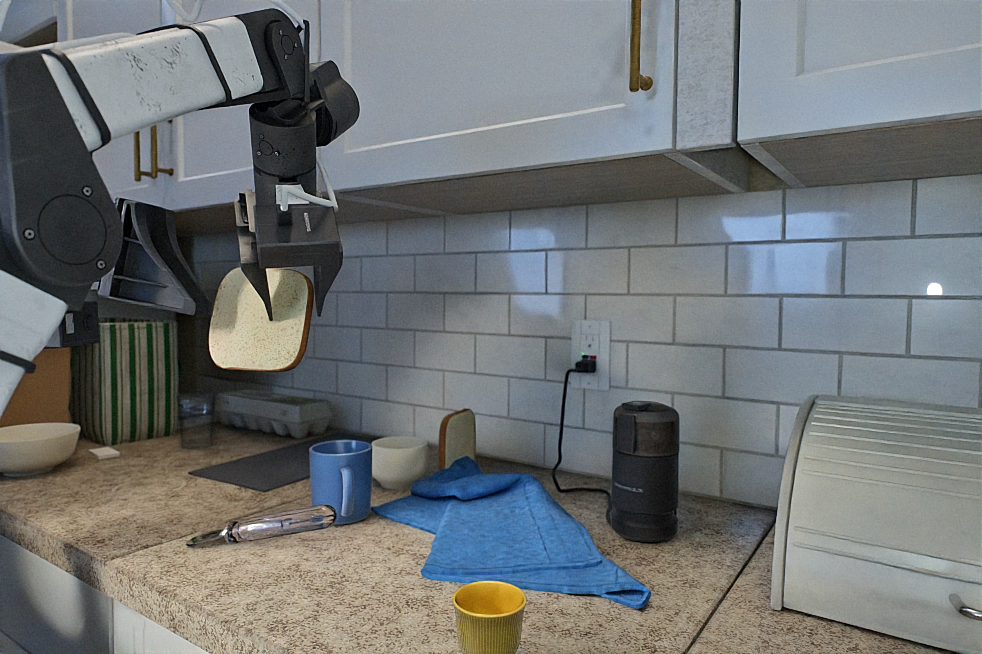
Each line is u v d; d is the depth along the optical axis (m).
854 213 0.842
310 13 0.957
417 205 1.088
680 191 0.917
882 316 0.828
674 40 0.651
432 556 0.708
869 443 0.649
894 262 0.819
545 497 0.898
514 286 1.146
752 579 0.689
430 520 0.847
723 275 0.940
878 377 0.833
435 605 0.626
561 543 0.749
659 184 0.860
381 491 0.982
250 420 1.397
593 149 0.704
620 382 1.037
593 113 0.702
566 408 1.095
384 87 0.888
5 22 1.592
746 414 0.928
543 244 1.110
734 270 0.931
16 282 0.342
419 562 0.725
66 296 0.367
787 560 0.621
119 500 0.930
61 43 0.426
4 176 0.328
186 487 0.994
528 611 0.615
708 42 0.630
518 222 1.137
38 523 0.836
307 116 0.569
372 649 0.548
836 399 0.760
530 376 1.134
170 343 1.333
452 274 1.225
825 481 0.634
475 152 0.794
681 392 0.982
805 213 0.875
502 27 0.775
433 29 0.835
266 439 1.320
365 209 1.147
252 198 0.638
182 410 1.585
